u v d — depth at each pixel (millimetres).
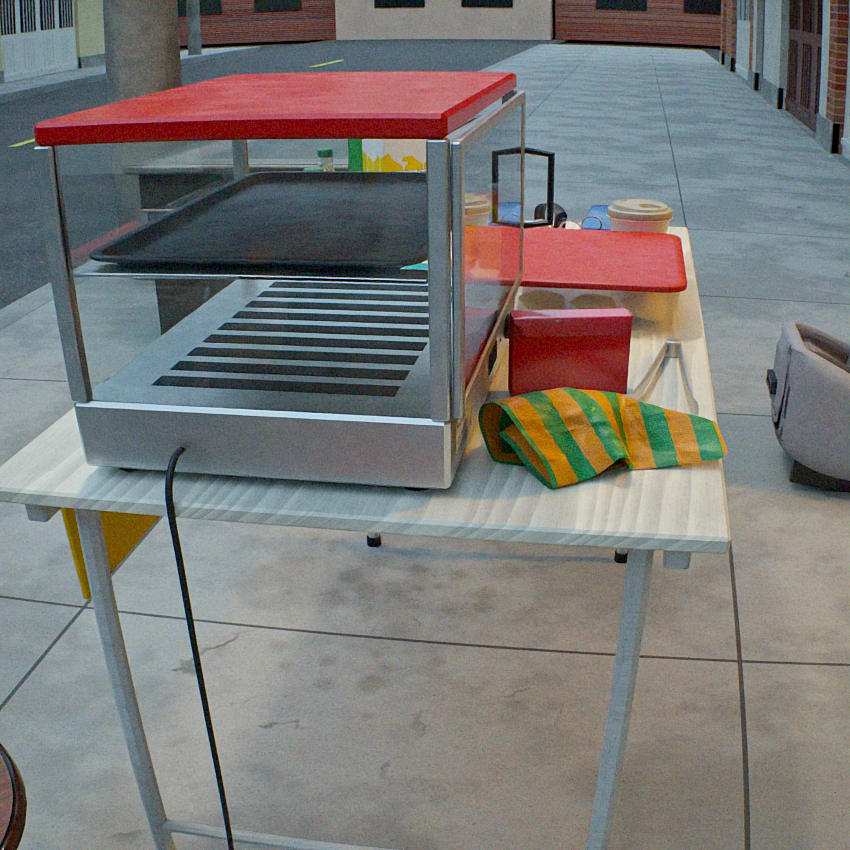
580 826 1454
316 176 1177
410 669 1833
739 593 2044
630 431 954
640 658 1852
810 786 1506
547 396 924
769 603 2006
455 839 1434
